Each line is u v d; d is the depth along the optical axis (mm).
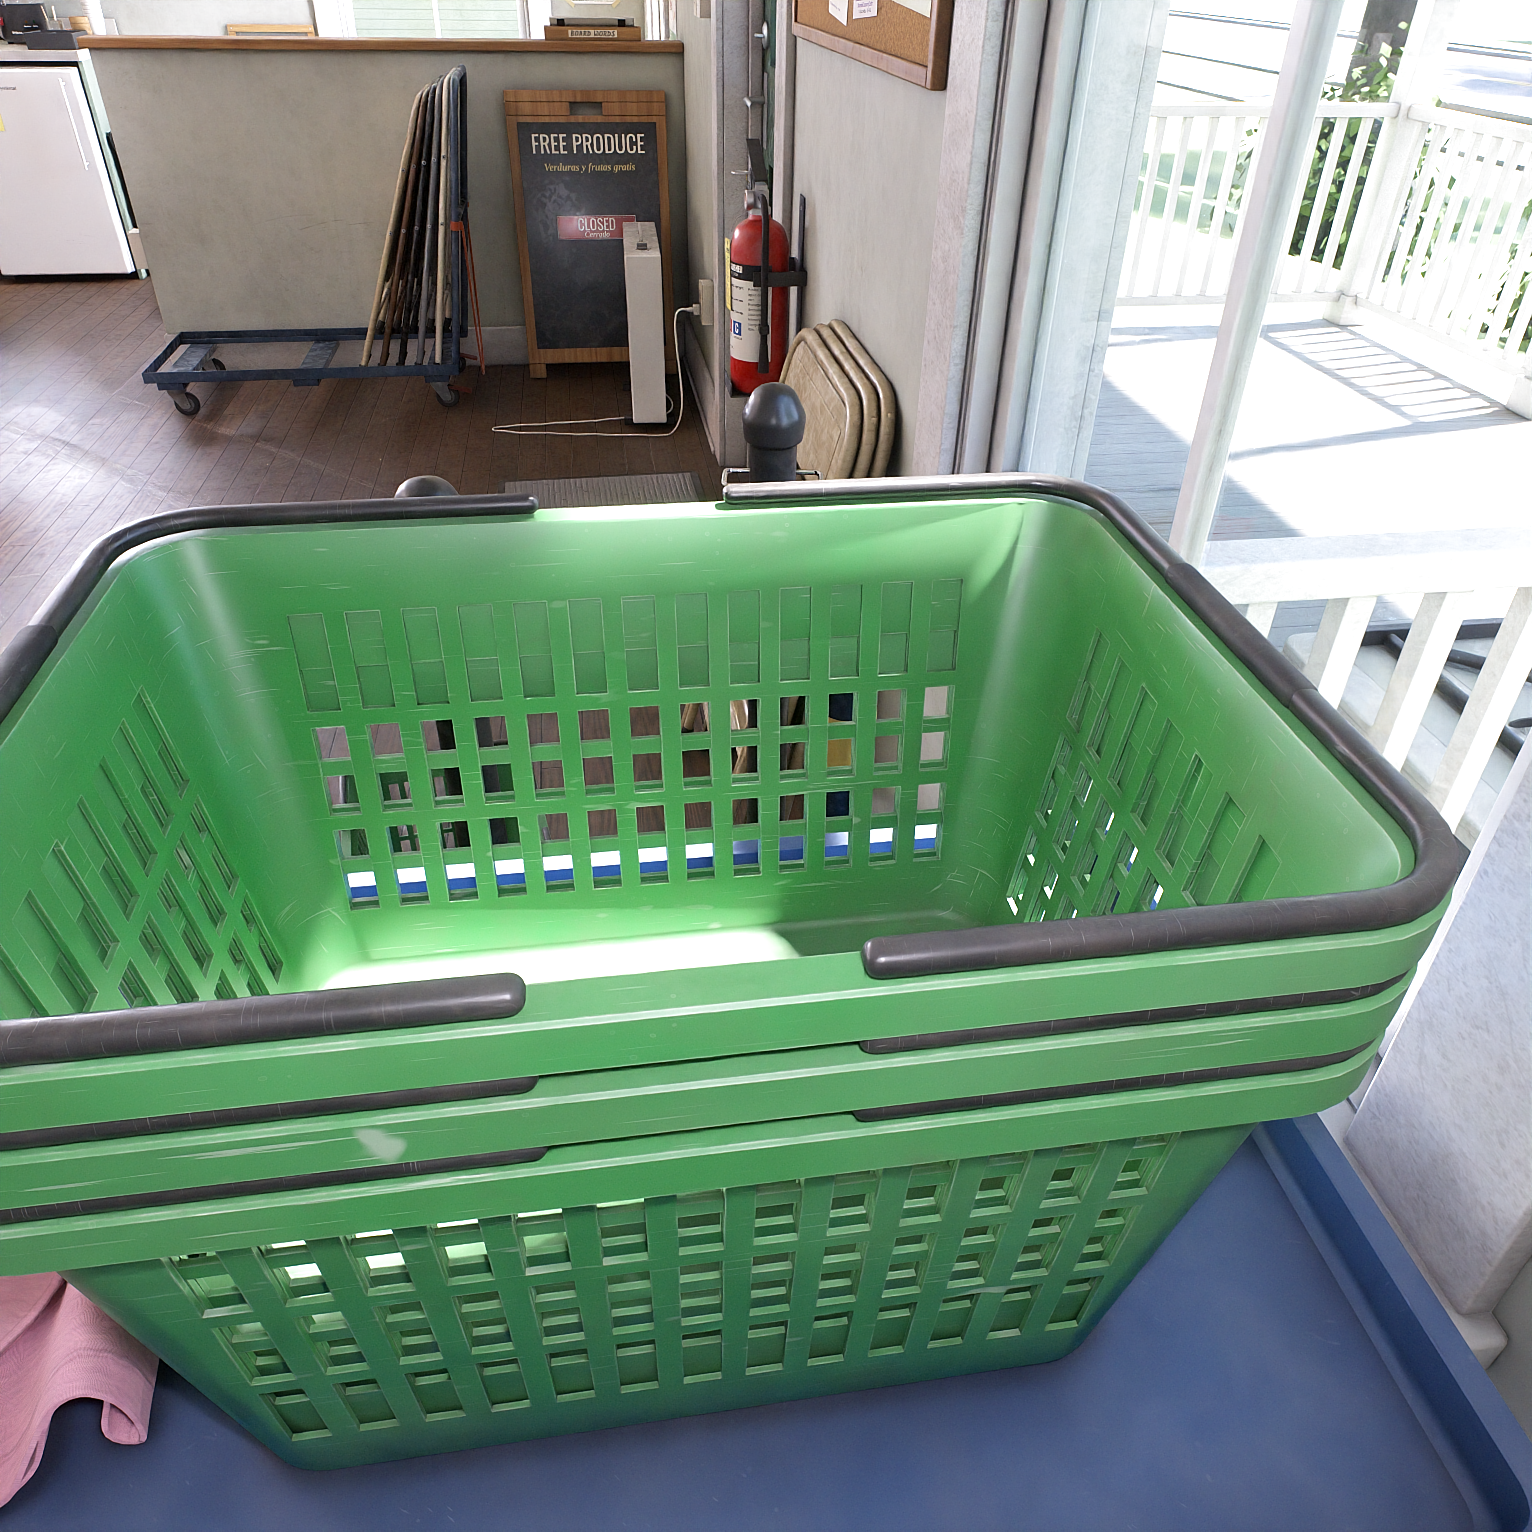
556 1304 385
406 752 536
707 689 544
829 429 1625
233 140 3841
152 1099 260
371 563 492
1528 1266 545
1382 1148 615
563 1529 434
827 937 612
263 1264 333
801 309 2152
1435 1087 570
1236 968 291
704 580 518
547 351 4205
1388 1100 607
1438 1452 461
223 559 482
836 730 569
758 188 2030
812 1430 464
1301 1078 325
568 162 3958
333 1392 398
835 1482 449
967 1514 440
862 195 1641
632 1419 457
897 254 1485
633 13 5518
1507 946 517
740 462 3567
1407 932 296
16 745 359
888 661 559
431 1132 281
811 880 606
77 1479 445
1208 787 415
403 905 575
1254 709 390
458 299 3743
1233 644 406
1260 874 390
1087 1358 490
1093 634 504
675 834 579
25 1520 433
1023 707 561
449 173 3606
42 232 5131
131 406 3932
